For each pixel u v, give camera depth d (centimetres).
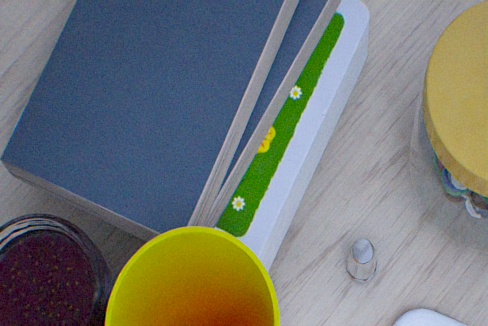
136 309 48.4
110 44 53.5
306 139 56.5
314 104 57.1
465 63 52.6
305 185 59.2
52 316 49.8
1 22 62.8
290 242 59.2
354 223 59.5
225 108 52.0
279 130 56.7
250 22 53.3
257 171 56.1
